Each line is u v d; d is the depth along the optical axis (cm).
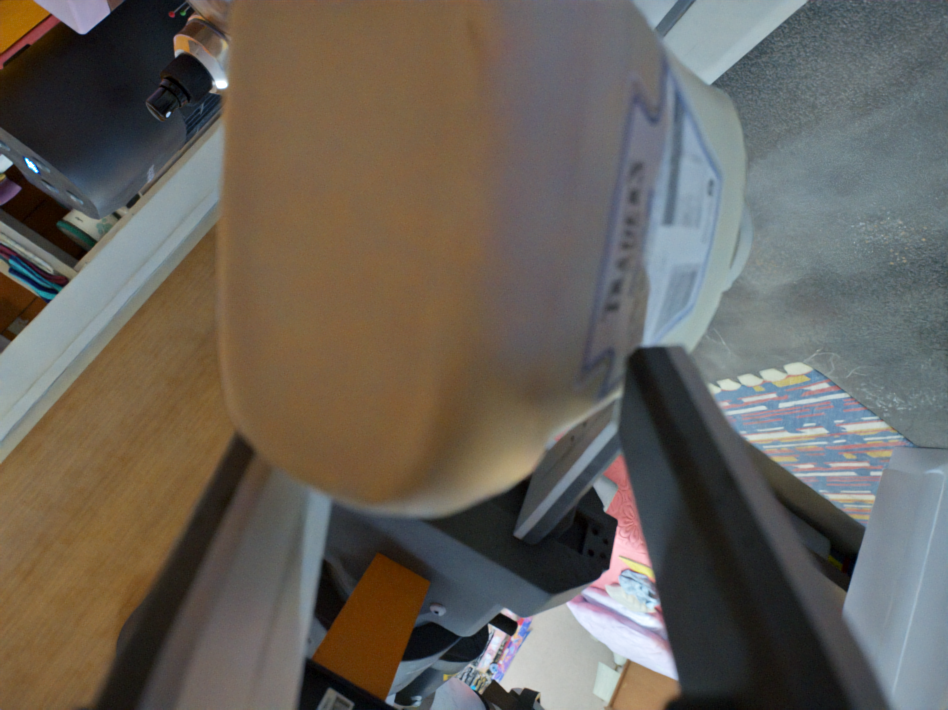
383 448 6.1
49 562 143.4
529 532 19.1
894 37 93.8
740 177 12.8
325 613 23.4
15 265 162.8
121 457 152.7
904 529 165.4
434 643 24.2
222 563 6.3
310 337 6.5
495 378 5.8
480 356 5.5
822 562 248.1
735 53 33.2
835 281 141.3
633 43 7.3
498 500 21.1
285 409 6.9
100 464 150.9
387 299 5.9
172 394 159.5
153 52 60.5
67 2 41.8
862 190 118.3
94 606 144.4
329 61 5.8
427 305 5.5
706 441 7.3
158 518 152.6
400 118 5.5
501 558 19.0
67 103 56.5
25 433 150.6
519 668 390.0
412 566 21.2
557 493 17.9
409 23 5.3
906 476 173.9
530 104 5.1
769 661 5.1
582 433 18.0
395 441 5.9
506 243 5.3
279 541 7.7
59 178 58.8
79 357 157.9
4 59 66.4
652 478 8.2
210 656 5.7
